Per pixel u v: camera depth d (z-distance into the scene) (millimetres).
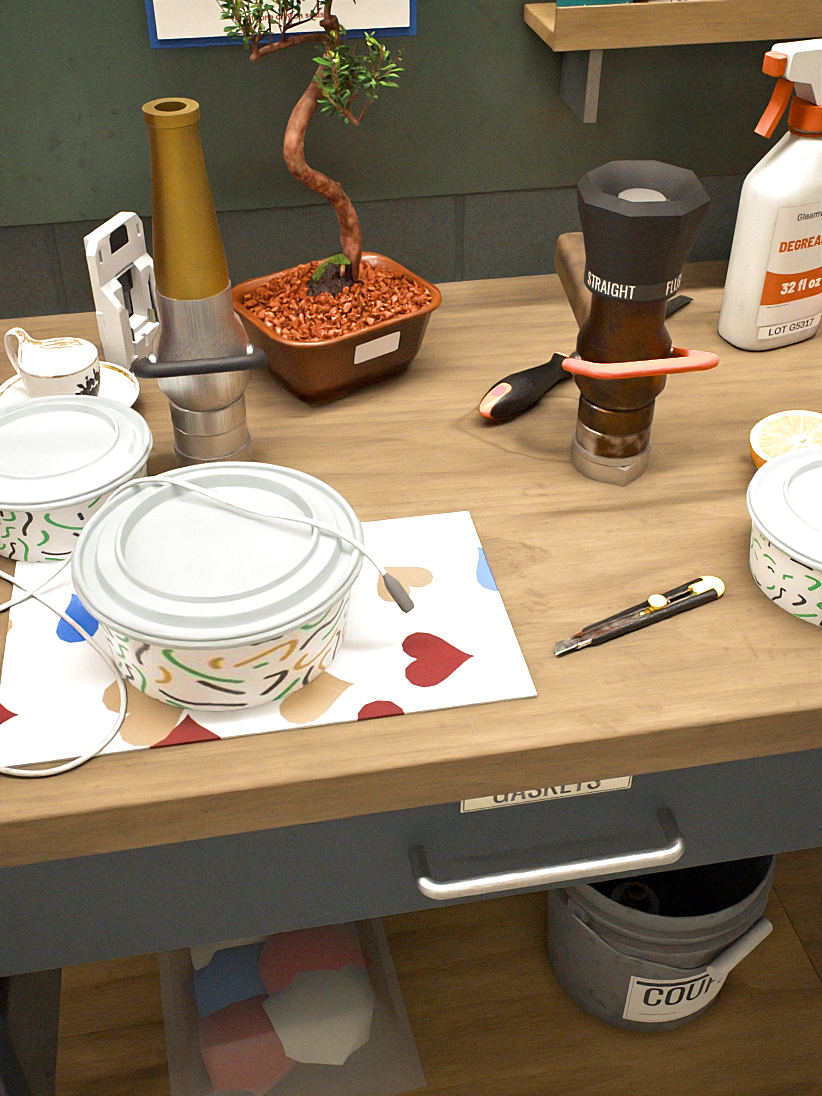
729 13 998
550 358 1104
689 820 848
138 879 777
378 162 1126
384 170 1131
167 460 969
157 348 882
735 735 751
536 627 806
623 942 1192
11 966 808
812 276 1079
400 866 819
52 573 826
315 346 969
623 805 823
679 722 736
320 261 1095
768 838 880
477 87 1099
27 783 698
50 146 1062
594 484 941
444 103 1103
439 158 1134
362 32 1018
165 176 803
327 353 986
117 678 759
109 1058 1290
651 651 787
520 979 1365
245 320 1026
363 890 828
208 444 923
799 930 1416
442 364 1095
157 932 815
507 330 1148
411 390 1058
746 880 1310
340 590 723
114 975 1370
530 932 1414
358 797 721
